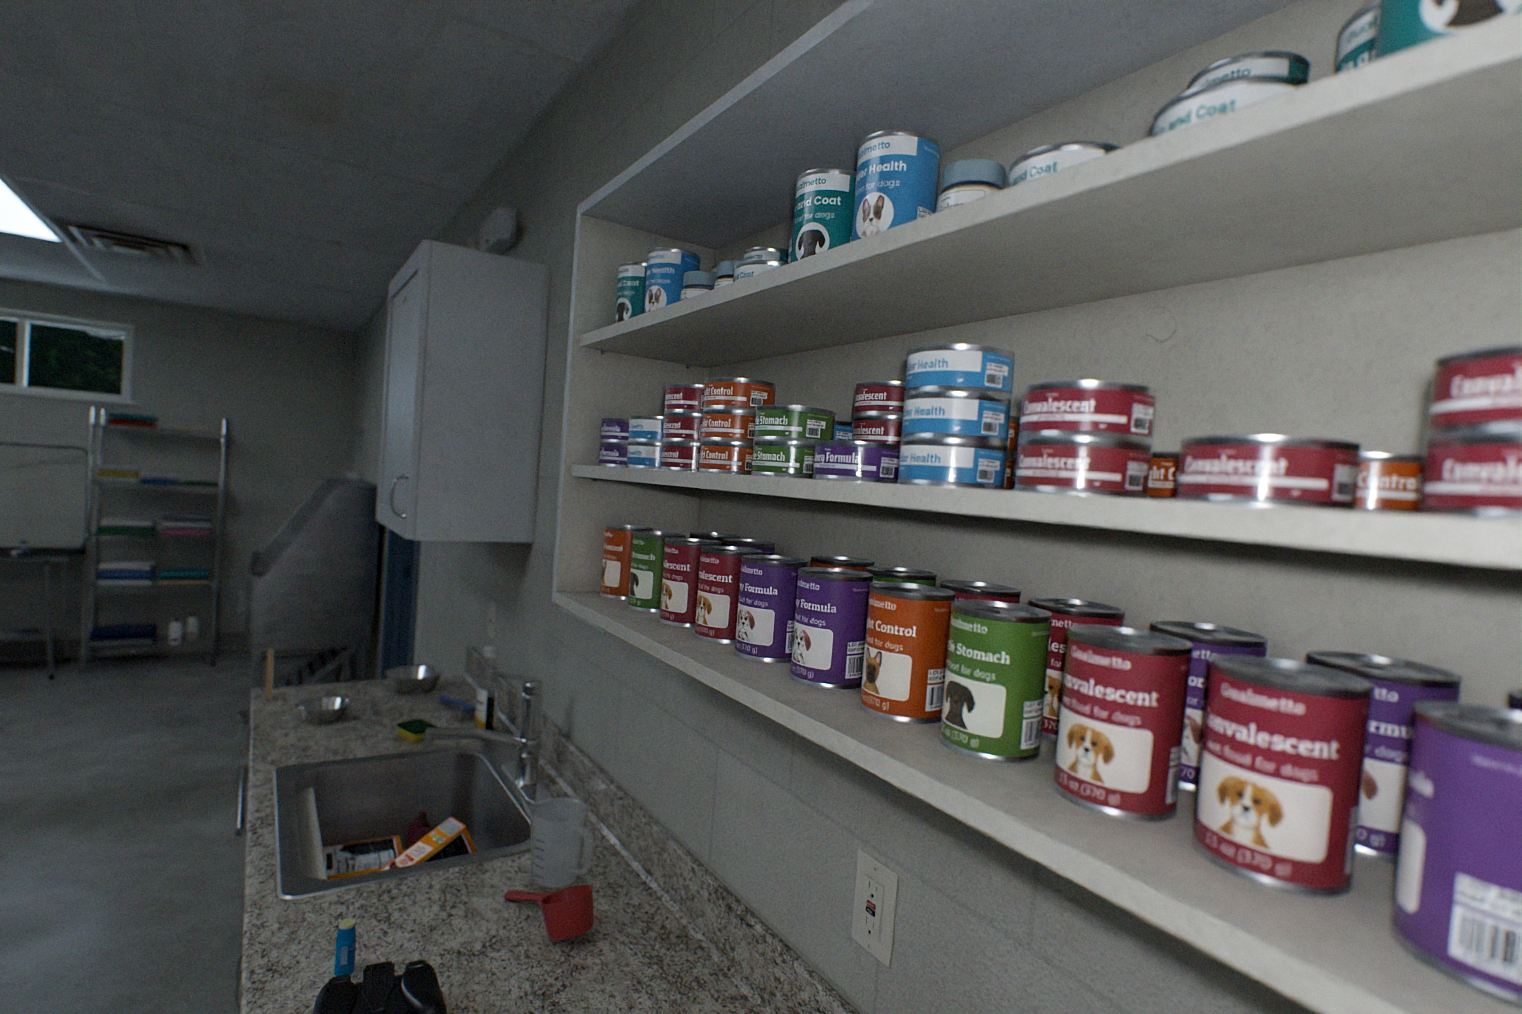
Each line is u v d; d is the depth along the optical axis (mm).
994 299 724
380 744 1955
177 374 5796
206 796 3575
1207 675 534
